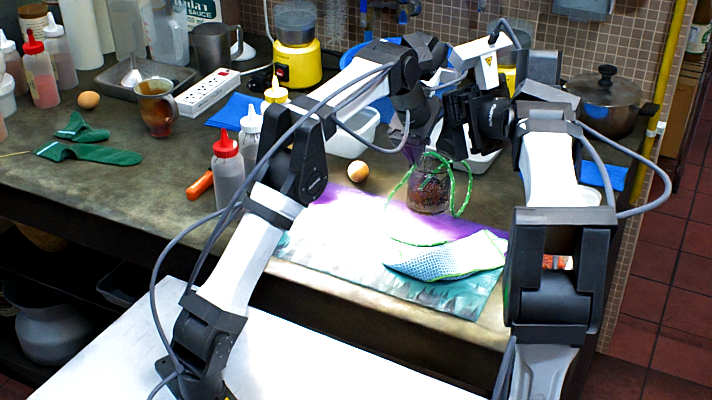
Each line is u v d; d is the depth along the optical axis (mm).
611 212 758
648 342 2331
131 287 1911
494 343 1248
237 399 1167
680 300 2482
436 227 1494
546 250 804
